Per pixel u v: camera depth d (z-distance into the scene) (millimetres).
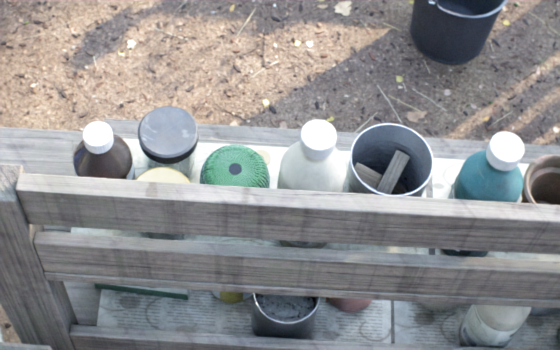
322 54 3044
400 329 1279
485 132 2936
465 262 968
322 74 3011
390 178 1034
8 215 900
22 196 879
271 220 900
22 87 2929
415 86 3008
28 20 3060
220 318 1274
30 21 3059
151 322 1265
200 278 1010
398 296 1027
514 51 3101
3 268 1009
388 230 909
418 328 1281
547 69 3073
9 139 1093
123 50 3013
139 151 1093
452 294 1023
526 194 1005
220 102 2938
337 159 929
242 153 1016
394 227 903
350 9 3149
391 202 883
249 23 3097
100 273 1010
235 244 965
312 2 3156
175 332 1187
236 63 3012
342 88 2988
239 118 2913
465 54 3010
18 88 2926
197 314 1275
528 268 968
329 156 914
